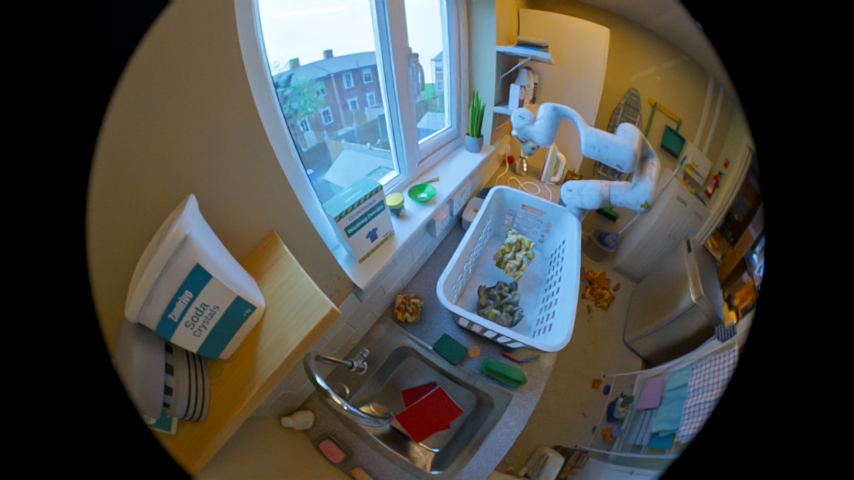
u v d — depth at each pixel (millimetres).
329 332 418
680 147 491
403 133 568
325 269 356
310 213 412
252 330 130
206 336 77
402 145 601
